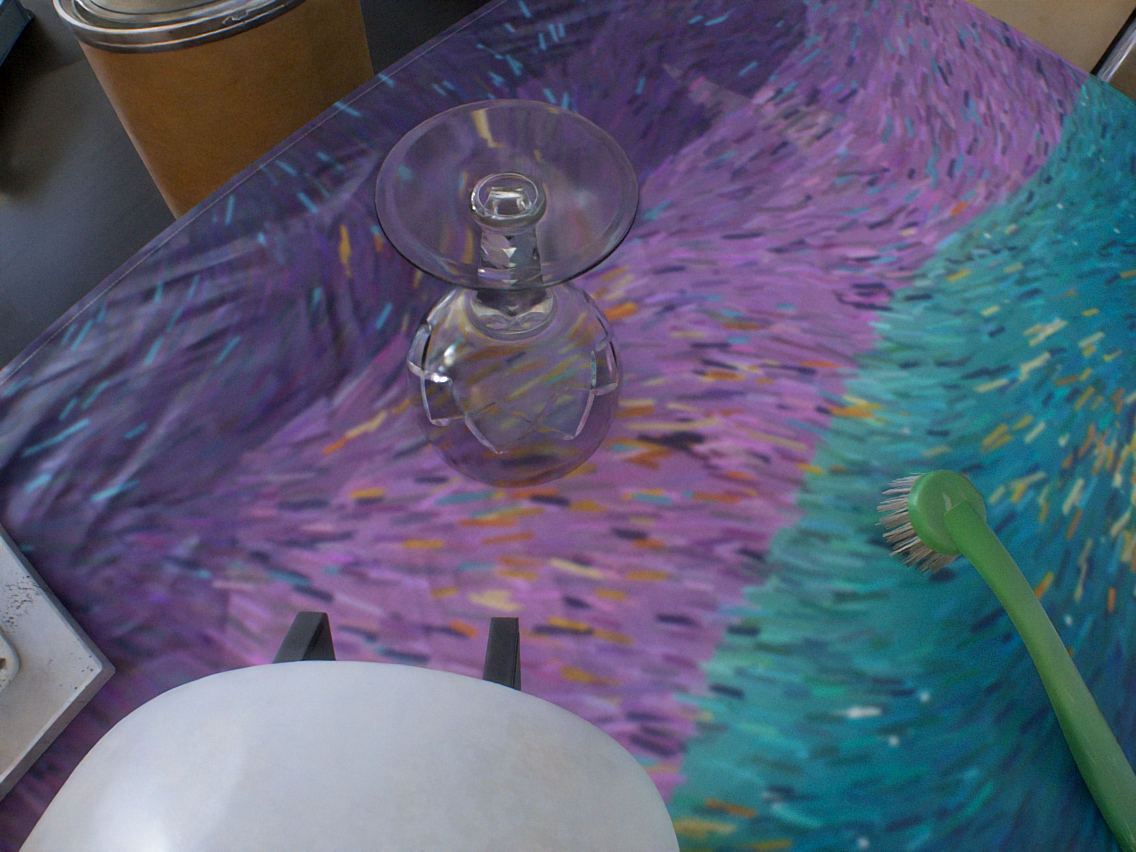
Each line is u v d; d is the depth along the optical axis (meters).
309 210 0.426
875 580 0.345
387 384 0.376
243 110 0.893
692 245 0.431
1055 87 0.549
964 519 0.322
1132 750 0.311
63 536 0.326
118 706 0.294
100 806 0.056
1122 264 0.458
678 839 0.288
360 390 0.373
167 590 0.319
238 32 0.793
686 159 0.465
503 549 0.341
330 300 0.397
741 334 0.405
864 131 0.493
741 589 0.339
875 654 0.328
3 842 0.260
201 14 0.771
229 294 0.395
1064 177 0.494
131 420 0.357
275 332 0.386
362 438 0.361
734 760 0.304
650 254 0.426
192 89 0.839
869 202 0.460
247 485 0.346
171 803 0.055
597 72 0.500
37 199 1.447
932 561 0.351
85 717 0.290
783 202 0.454
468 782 0.061
